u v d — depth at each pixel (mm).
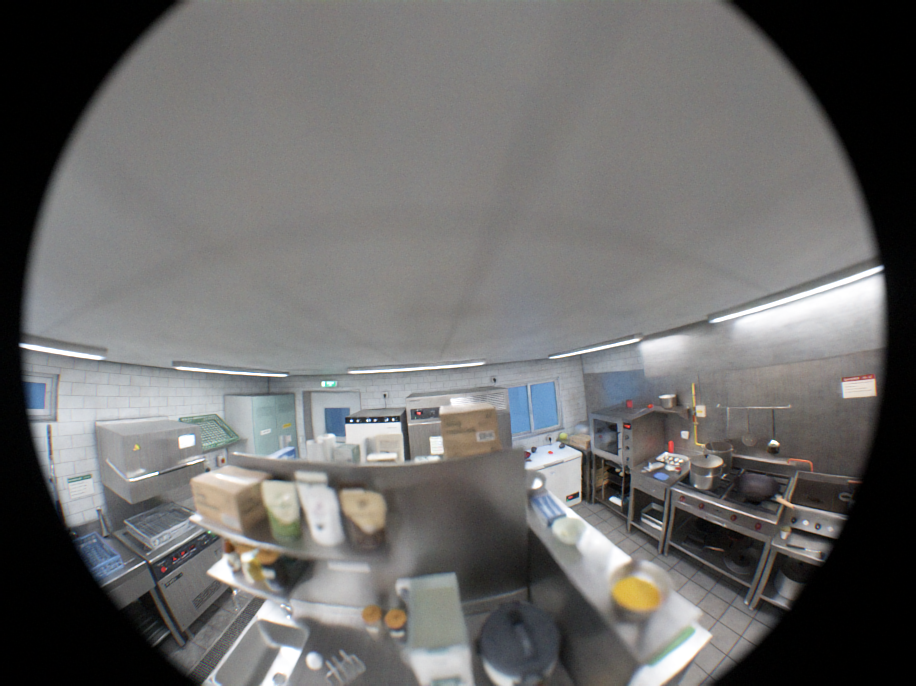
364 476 712
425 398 2278
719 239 149
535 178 120
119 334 199
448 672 216
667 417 1699
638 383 2176
